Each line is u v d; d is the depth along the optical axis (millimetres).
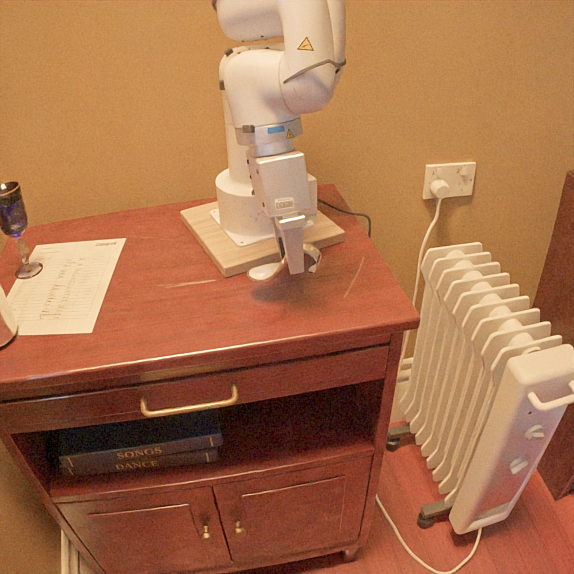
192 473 838
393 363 750
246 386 710
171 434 825
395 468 1388
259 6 512
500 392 869
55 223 925
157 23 787
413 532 1226
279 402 960
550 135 1065
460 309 1002
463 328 978
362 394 901
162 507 852
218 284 756
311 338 667
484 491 993
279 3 501
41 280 778
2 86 779
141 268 795
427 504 1211
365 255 804
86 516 837
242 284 754
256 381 708
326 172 1022
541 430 885
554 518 1204
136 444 809
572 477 1176
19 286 768
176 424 842
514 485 1016
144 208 951
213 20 805
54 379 621
